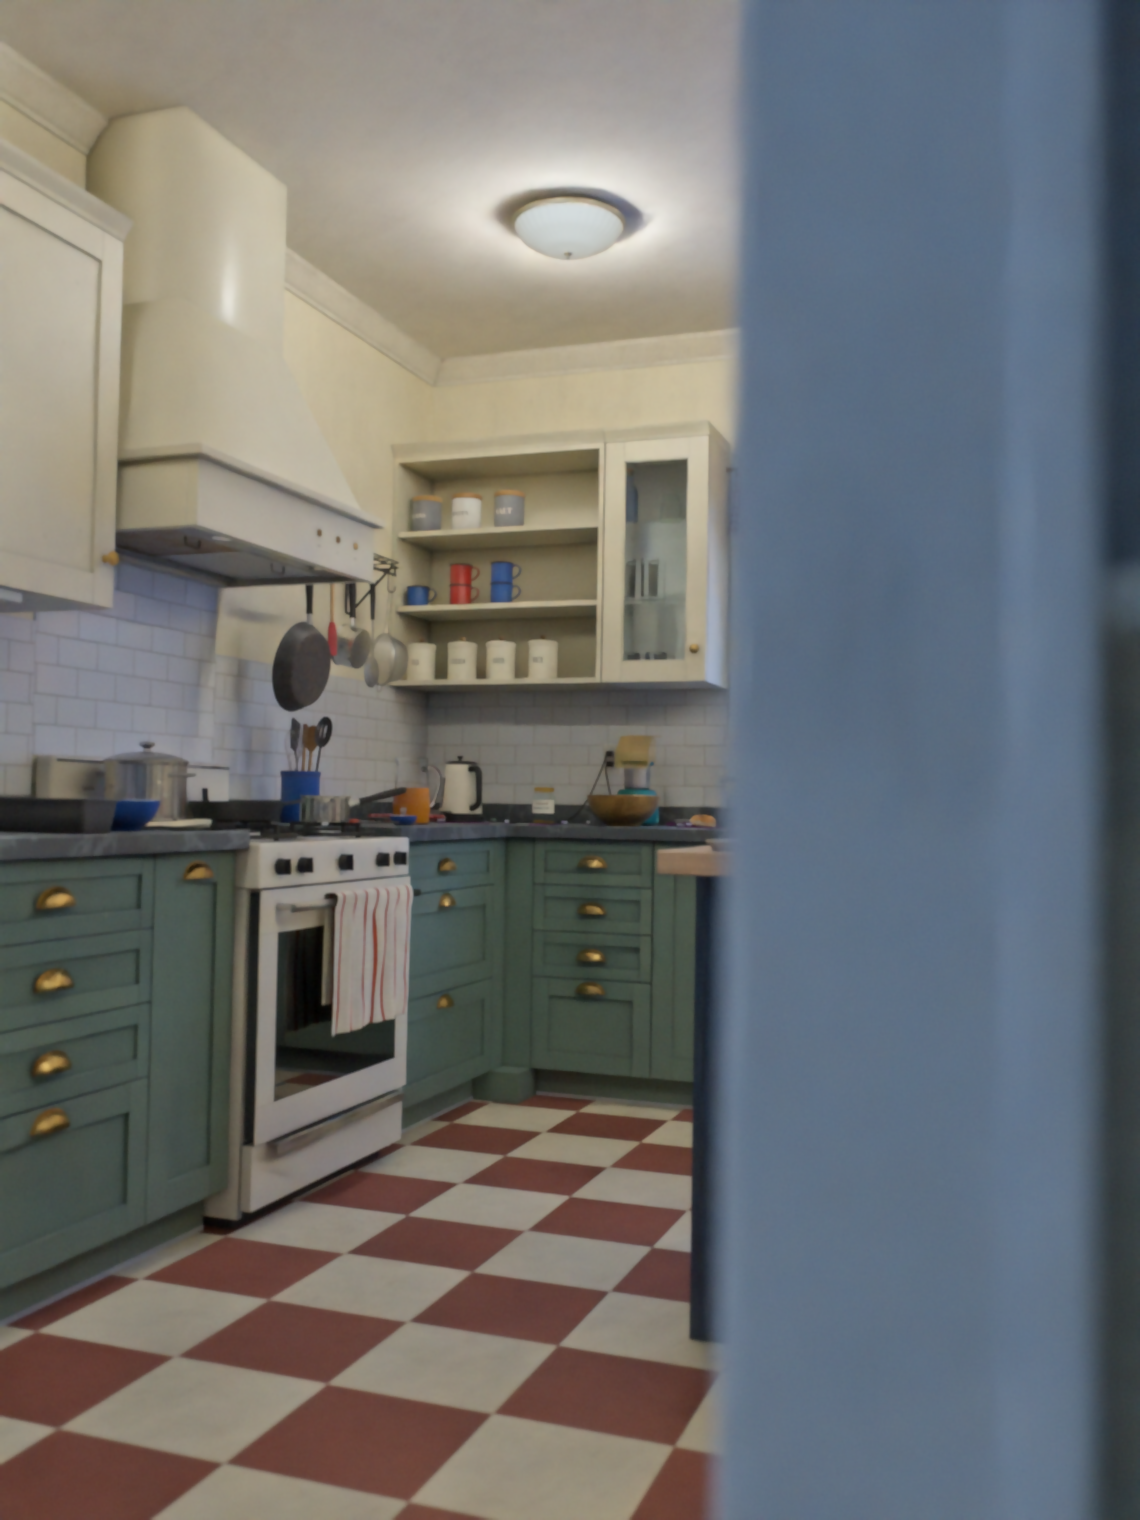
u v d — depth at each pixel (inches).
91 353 122.93
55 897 102.07
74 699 139.44
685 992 176.85
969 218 17.29
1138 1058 16.81
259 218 149.74
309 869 130.95
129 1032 111.87
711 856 91.80
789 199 18.07
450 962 169.80
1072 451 16.59
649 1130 166.31
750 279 18.21
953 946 17.04
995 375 17.11
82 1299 107.51
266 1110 125.61
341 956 133.57
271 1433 85.41
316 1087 133.93
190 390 130.68
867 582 17.55
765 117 18.22
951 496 17.24
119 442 130.87
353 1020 135.68
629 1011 179.28
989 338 17.15
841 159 17.86
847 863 17.51
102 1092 108.32
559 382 210.82
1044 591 16.64
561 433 195.38
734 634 18.22
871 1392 17.18
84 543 122.20
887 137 17.67
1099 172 16.65
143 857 112.93
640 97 134.32
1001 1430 16.65
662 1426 87.31
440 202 158.70
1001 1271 16.72
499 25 122.27
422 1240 123.33
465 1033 174.14
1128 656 16.82
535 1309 107.06
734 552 18.92
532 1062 183.23
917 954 17.18
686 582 189.51
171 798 135.24
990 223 17.20
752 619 18.04
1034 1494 16.32
